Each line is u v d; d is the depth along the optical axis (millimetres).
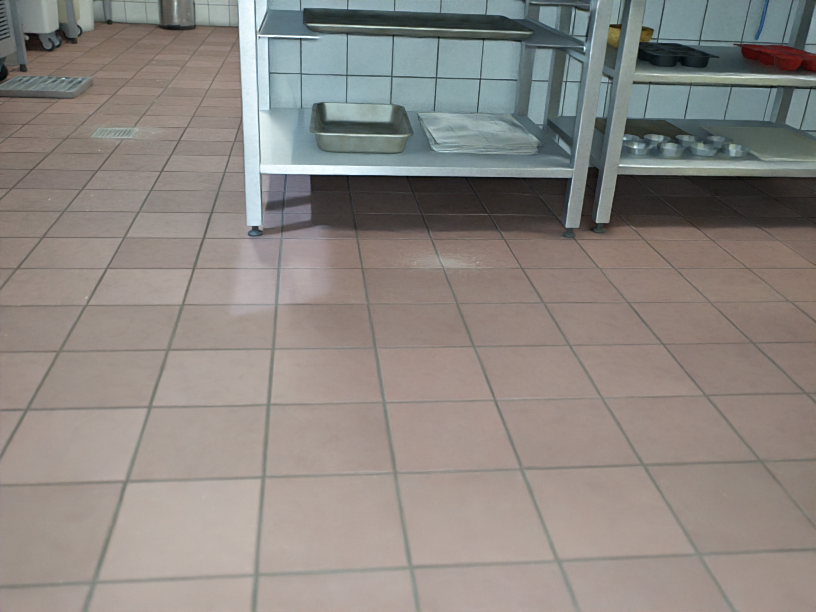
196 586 998
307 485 1186
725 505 1190
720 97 2806
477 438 1316
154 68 4242
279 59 2582
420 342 1608
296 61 2591
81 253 1937
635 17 1994
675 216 2417
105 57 4479
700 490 1220
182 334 1590
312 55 2588
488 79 2688
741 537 1128
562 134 2520
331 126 2409
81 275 1821
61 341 1542
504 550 1082
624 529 1132
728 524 1152
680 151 2286
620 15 2643
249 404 1377
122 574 1010
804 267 2083
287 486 1182
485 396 1435
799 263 2107
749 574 1063
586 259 2060
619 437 1338
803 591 1040
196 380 1437
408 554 1069
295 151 2138
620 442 1325
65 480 1170
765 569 1073
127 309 1678
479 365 1536
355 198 2421
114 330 1592
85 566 1019
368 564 1046
